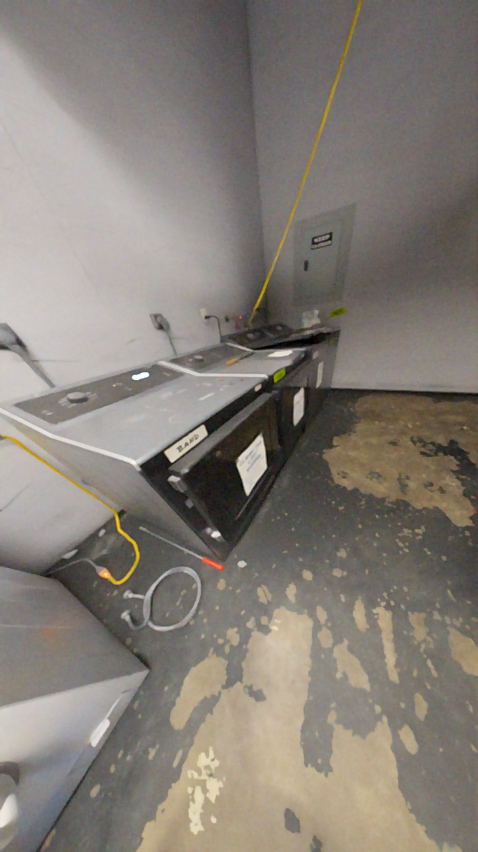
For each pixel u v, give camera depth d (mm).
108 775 543
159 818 487
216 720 598
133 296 1103
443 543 946
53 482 987
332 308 2173
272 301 2365
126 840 470
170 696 647
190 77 1089
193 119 1157
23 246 737
